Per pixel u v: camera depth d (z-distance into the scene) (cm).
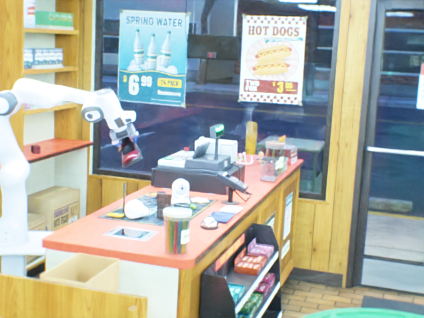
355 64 488.6
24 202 328.4
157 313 274.3
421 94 485.0
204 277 288.6
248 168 462.5
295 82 509.8
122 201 354.8
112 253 276.3
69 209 542.3
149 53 539.9
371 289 513.5
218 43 516.8
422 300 497.0
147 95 545.6
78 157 559.2
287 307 470.3
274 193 423.8
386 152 489.1
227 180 358.0
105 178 559.1
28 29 474.2
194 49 522.9
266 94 517.5
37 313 237.2
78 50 544.4
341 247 510.9
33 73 485.5
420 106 486.4
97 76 553.1
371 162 501.2
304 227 516.8
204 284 289.1
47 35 536.7
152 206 347.0
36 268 505.9
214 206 354.1
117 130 324.1
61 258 283.5
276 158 426.9
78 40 542.8
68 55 546.3
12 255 329.8
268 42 511.4
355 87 490.9
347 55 489.3
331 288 511.0
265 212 406.1
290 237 500.6
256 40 513.8
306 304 477.5
